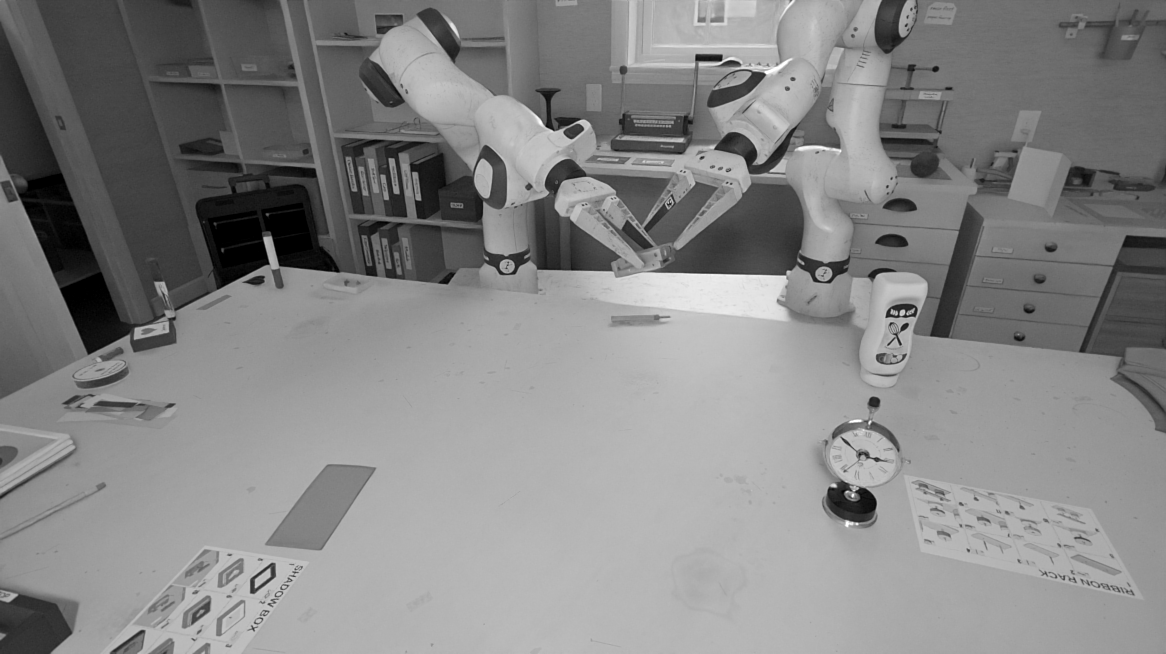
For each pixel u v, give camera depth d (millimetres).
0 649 594
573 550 746
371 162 2844
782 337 1217
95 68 2733
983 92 2372
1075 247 1979
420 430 960
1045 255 2011
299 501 822
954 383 1066
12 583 717
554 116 2844
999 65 2323
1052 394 1034
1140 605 677
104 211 2821
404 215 2916
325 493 835
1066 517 789
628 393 1046
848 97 1318
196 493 842
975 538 759
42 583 716
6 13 2456
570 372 1108
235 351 1188
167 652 636
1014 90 2344
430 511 806
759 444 922
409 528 780
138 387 1079
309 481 860
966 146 2463
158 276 1257
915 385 1061
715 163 962
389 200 2897
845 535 764
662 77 2631
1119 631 650
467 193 2792
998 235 2021
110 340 2910
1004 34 2279
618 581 706
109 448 931
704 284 1695
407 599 688
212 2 2716
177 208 3182
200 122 3193
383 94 1217
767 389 1053
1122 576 710
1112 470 868
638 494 830
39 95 2590
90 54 2708
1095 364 1118
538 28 2696
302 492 841
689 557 735
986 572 715
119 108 2849
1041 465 878
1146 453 900
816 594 689
